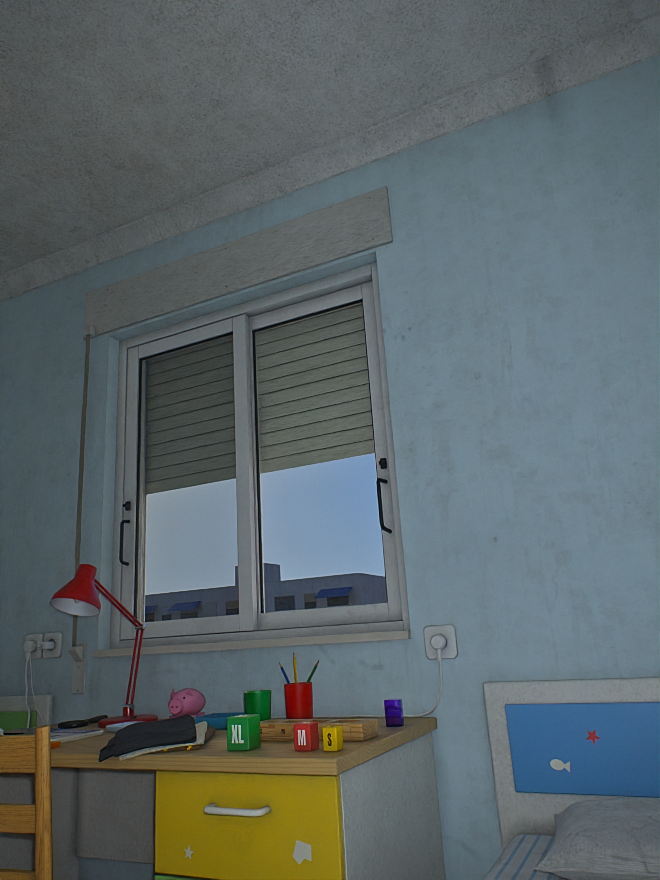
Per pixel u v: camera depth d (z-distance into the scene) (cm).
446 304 196.7
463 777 164.8
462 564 177.0
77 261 272.4
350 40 183.9
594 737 151.3
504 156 199.5
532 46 189.3
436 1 174.1
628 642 155.7
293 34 181.1
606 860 112.3
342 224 218.6
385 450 204.6
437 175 208.3
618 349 172.0
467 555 177.0
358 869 121.4
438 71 195.8
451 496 182.6
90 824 204.8
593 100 191.0
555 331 180.4
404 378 197.2
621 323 173.2
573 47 189.8
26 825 120.8
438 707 171.3
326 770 119.3
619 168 183.0
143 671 214.2
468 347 190.5
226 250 238.7
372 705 178.9
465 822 162.2
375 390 210.9
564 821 131.1
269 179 233.8
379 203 214.0
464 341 191.4
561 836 122.1
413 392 194.8
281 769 123.1
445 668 172.7
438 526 182.3
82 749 150.3
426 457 188.4
